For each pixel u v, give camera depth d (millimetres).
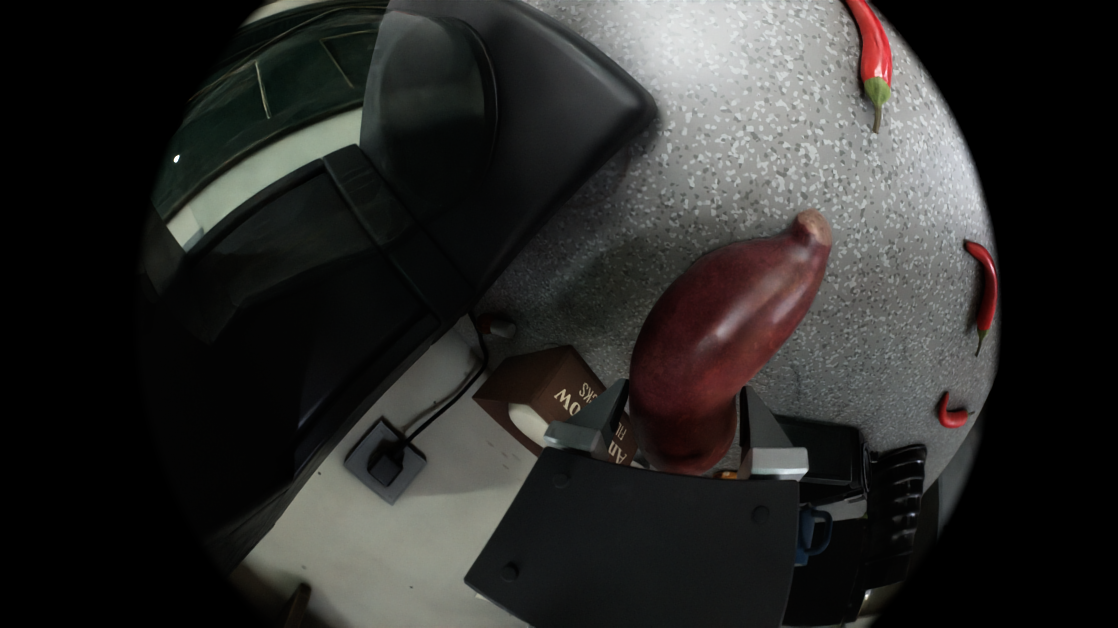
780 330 77
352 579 148
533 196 117
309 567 114
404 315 159
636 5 58
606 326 201
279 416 86
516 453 379
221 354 64
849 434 112
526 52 70
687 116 88
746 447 86
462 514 294
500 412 306
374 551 193
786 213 89
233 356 71
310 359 111
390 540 215
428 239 181
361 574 161
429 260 177
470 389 367
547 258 188
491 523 313
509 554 65
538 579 55
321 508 173
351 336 133
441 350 355
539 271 201
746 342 82
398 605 165
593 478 86
